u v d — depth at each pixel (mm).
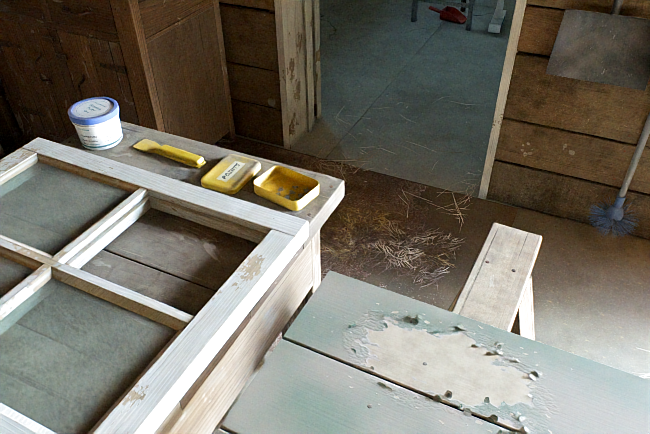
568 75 1877
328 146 2662
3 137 2702
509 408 707
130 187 1045
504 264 964
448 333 798
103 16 1986
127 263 932
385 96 3039
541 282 1971
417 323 810
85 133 1169
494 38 3628
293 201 1017
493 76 3209
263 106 2583
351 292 860
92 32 2053
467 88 3100
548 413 701
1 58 2366
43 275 869
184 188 1031
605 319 1841
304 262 1114
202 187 1092
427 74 3239
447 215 2259
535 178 2188
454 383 735
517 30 1902
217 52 2415
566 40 1805
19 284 852
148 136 1240
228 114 2617
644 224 2104
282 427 690
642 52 1735
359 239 2153
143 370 740
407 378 742
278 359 767
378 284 1971
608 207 2013
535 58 1933
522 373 746
